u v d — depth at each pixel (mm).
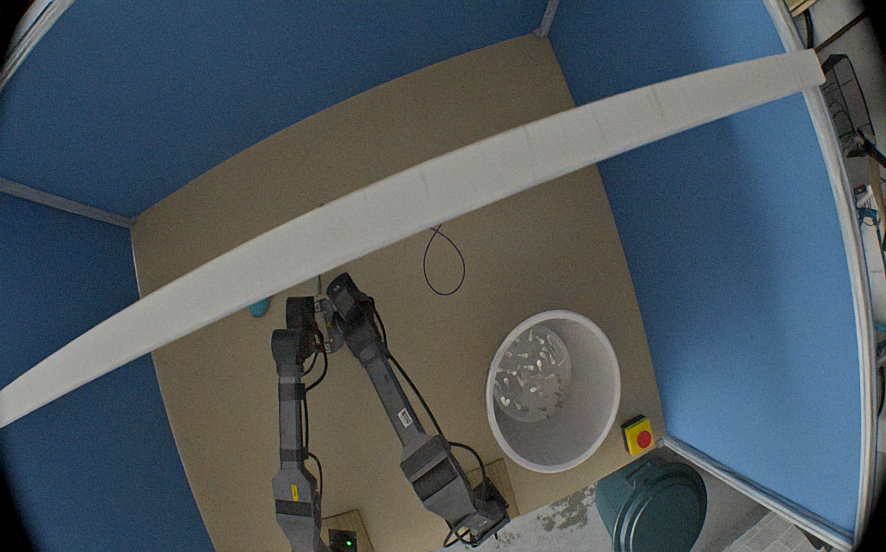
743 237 575
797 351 479
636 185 917
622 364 1078
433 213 301
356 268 1097
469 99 1121
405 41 972
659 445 1045
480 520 800
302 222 301
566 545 1884
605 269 1092
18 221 593
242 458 1068
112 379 864
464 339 1085
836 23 1207
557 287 1091
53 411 606
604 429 814
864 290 314
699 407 847
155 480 909
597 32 849
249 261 300
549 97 1120
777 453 553
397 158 1112
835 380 391
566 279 1092
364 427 1073
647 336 1072
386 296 1092
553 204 1103
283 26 737
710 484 1890
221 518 1056
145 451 911
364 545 1040
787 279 482
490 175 302
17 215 590
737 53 458
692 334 824
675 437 1008
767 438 584
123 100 650
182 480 1033
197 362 1084
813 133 360
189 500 1028
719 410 756
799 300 460
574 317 825
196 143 955
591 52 913
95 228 922
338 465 1067
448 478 706
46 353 630
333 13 769
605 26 805
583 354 973
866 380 310
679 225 777
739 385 666
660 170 792
